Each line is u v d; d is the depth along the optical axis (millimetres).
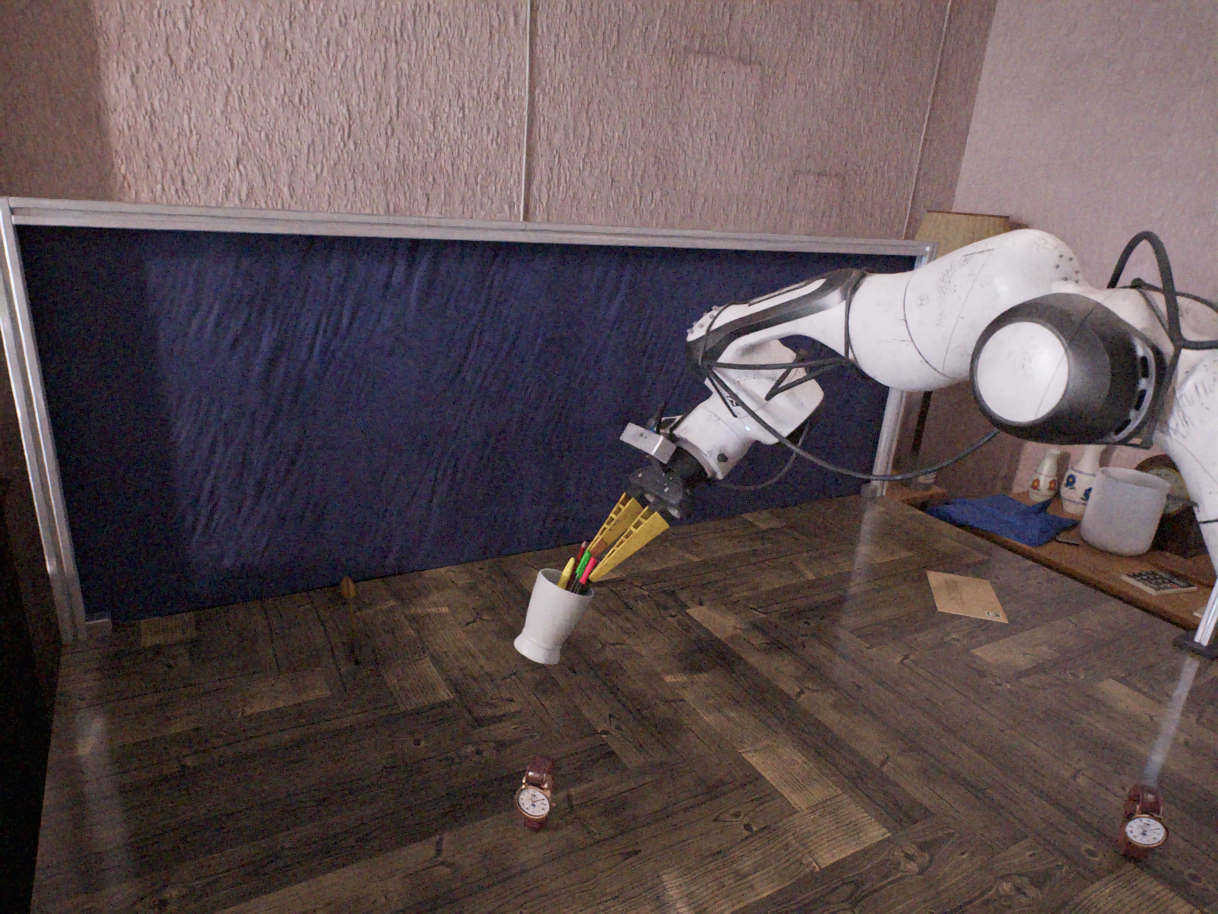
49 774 867
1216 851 883
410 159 1625
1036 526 1954
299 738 950
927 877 820
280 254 1097
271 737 948
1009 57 2251
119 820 814
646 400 1493
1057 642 1296
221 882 753
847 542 1619
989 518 2027
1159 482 1881
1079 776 986
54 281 977
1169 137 1928
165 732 943
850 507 1807
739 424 969
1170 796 964
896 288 698
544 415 1391
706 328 878
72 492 1066
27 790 1287
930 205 2409
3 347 1396
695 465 978
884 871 823
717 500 1670
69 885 738
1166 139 1935
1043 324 517
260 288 1097
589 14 1706
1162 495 1812
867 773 963
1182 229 1926
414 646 1151
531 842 826
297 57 1467
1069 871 841
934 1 2154
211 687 1029
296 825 825
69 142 1346
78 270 985
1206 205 1878
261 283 1096
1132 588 1721
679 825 863
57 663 1618
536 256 1283
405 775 904
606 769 937
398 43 1542
